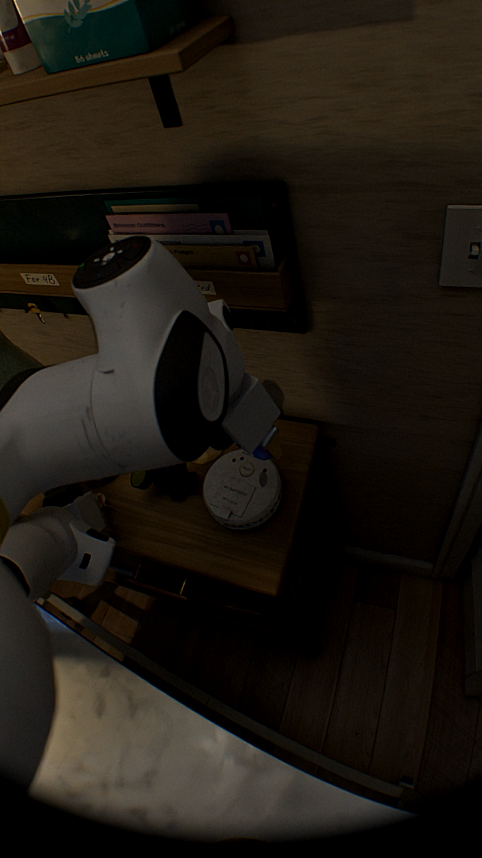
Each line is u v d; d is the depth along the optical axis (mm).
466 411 722
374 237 542
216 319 424
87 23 336
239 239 564
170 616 1372
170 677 1079
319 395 813
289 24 401
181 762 563
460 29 361
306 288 635
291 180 521
